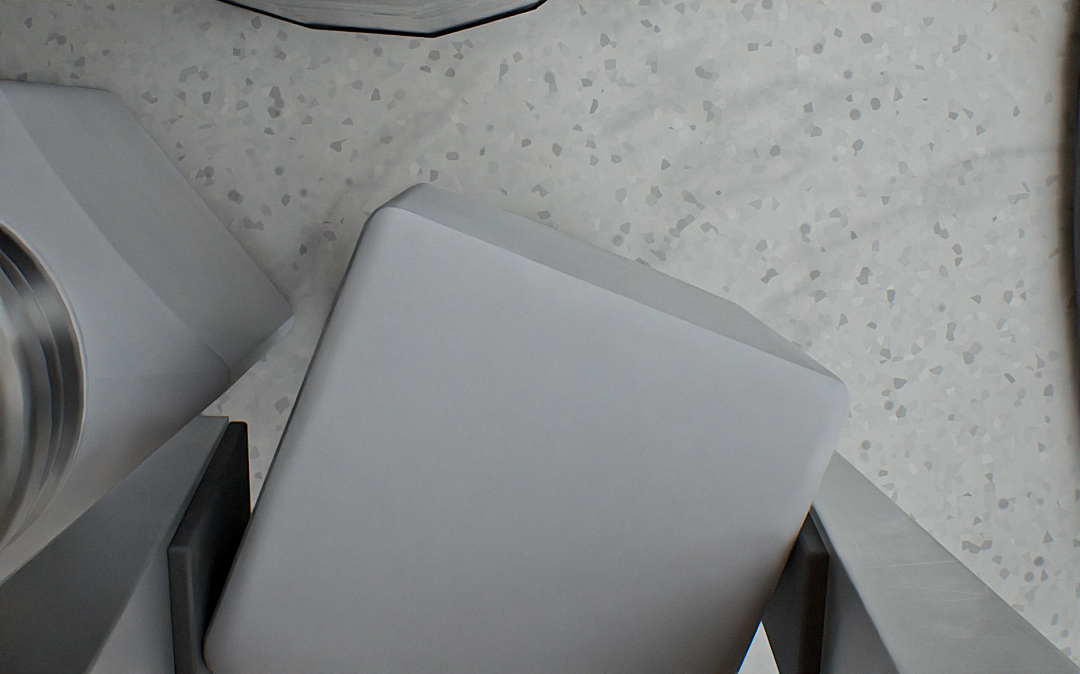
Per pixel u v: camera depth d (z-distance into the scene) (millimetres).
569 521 130
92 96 210
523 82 225
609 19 225
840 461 144
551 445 130
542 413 130
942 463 223
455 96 226
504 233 146
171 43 228
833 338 224
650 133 225
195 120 227
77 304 156
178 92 228
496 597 130
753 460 129
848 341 224
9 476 132
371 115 226
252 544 131
